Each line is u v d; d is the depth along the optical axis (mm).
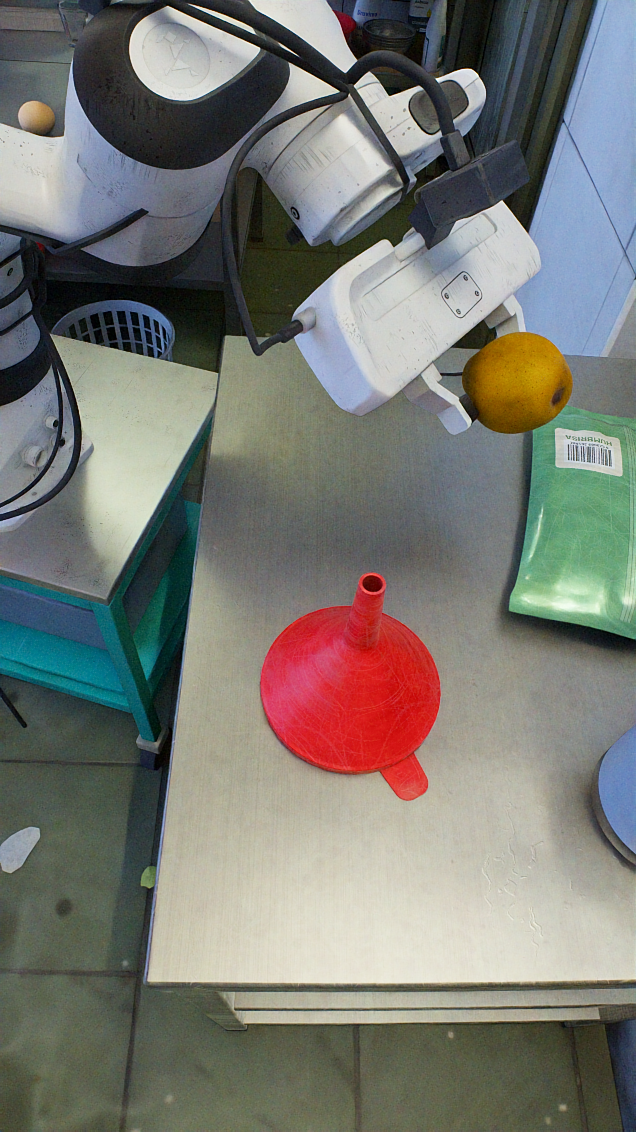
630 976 357
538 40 1477
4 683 1211
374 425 576
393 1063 936
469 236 462
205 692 432
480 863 385
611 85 676
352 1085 918
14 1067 902
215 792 398
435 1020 849
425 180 2323
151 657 1016
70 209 432
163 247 441
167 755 1162
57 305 1813
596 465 514
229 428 563
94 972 975
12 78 1091
